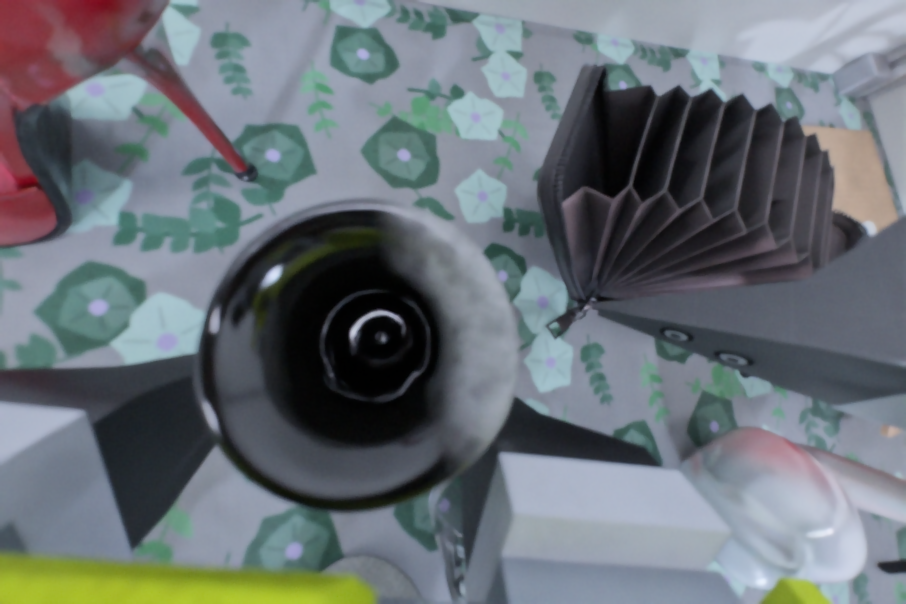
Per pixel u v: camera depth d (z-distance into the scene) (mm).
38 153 100
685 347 87
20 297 130
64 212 124
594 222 131
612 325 204
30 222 121
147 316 140
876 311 56
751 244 105
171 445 65
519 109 211
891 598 232
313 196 167
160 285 143
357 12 190
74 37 64
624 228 124
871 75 294
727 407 219
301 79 175
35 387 54
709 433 211
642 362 206
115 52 71
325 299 53
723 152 118
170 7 163
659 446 200
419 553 154
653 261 139
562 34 232
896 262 57
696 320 74
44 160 105
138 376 63
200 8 166
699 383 216
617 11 225
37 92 76
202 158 156
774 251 106
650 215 117
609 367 199
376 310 162
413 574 152
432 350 58
